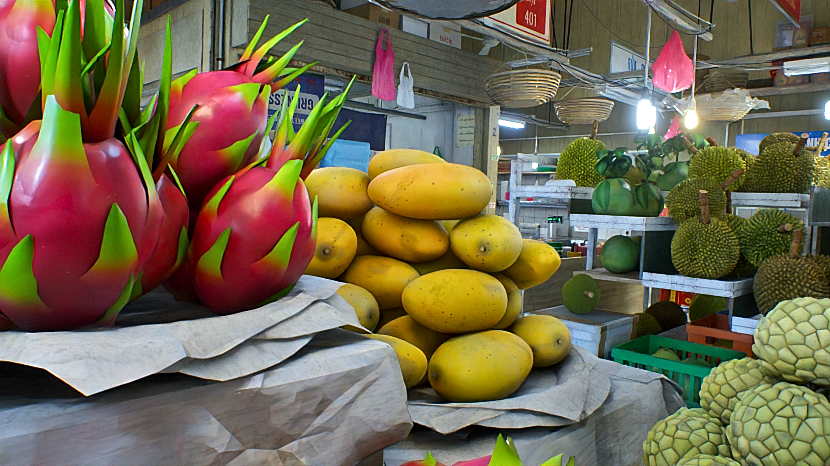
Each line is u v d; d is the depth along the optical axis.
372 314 0.749
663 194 2.283
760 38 6.602
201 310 0.556
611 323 2.140
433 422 0.611
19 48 0.378
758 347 0.566
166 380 0.365
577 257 2.846
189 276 0.549
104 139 0.332
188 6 3.445
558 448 0.655
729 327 2.495
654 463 0.585
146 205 0.348
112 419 0.324
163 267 0.457
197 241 0.476
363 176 0.908
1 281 0.310
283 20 3.262
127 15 5.456
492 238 0.772
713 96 4.284
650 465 0.591
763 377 0.596
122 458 0.329
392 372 0.472
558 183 2.178
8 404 0.315
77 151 0.314
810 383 0.549
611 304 3.129
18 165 0.309
